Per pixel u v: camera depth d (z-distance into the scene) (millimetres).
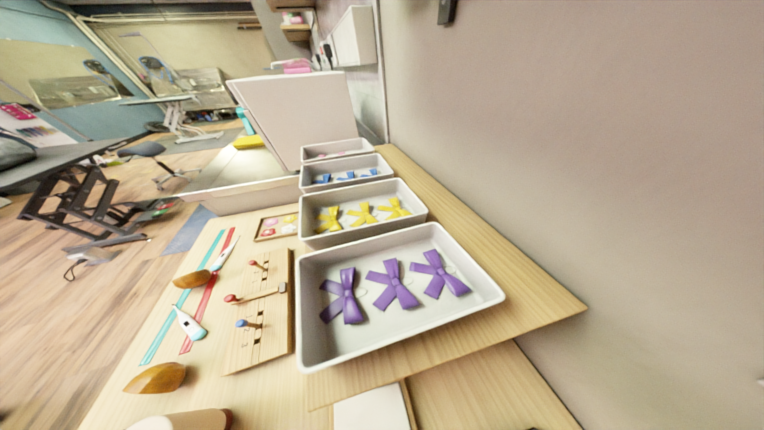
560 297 170
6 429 720
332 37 566
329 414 231
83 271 1312
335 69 996
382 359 142
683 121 92
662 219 109
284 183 563
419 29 255
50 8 3413
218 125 4915
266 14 1949
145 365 293
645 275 124
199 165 2762
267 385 265
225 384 269
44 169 1082
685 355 119
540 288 178
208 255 465
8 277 1309
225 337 317
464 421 229
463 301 169
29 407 766
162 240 1517
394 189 309
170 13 4147
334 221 254
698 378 117
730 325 99
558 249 175
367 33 370
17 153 1142
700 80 84
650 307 127
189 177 2245
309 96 418
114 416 250
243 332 305
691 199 97
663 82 93
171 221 1713
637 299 132
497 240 227
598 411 194
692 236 101
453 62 218
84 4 3813
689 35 83
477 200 263
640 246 122
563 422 223
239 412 246
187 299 376
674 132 95
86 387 806
